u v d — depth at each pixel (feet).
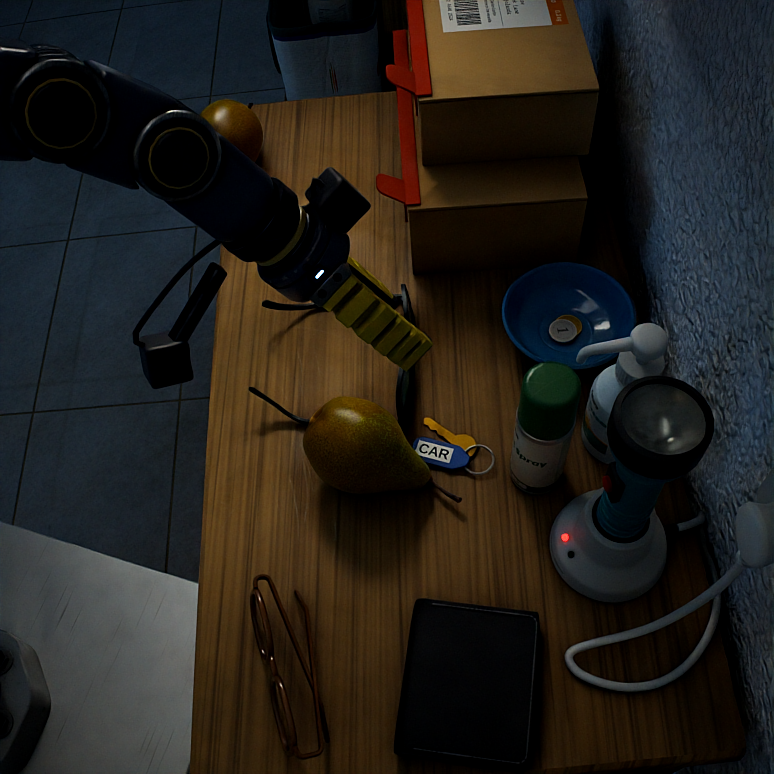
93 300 6.340
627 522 1.833
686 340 2.244
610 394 2.049
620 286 2.416
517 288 2.455
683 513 2.157
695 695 1.912
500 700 1.885
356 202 1.452
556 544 2.075
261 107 3.127
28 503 5.446
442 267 2.611
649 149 2.418
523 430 1.978
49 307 6.335
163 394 5.835
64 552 2.866
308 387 2.443
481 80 2.300
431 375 2.436
